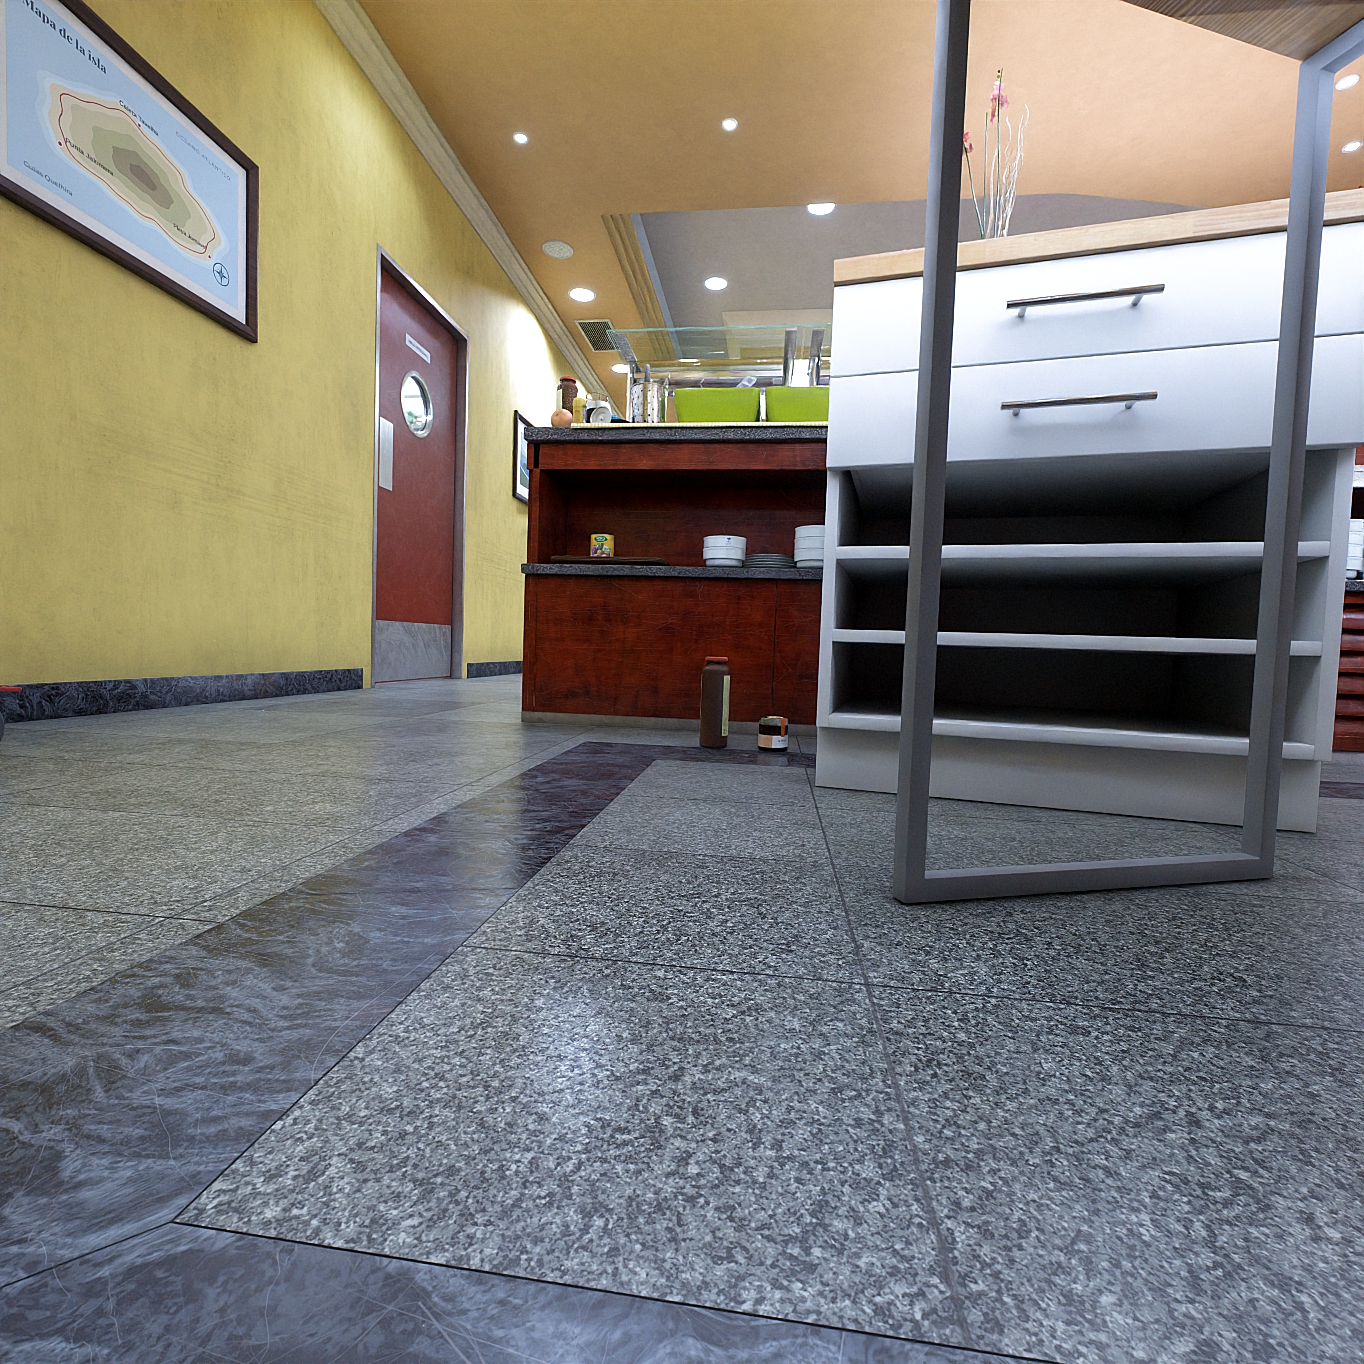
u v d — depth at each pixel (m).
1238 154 3.587
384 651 3.556
